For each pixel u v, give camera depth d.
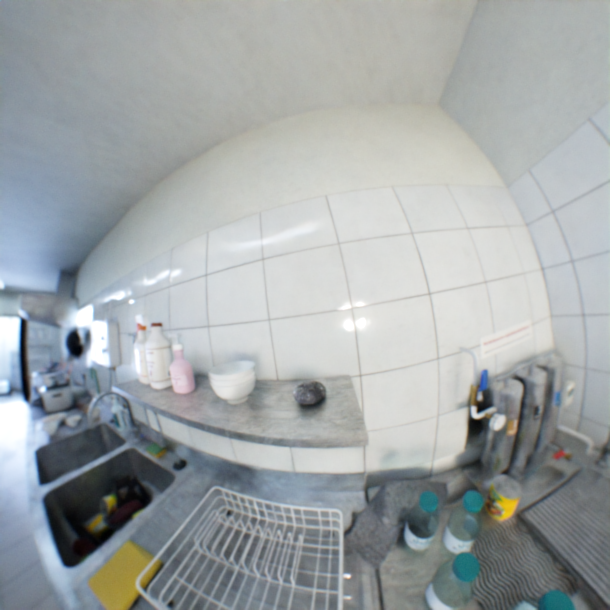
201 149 0.672
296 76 0.379
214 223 0.568
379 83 0.383
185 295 0.556
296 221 0.486
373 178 0.446
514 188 0.273
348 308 0.420
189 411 0.248
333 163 0.487
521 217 0.284
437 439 0.294
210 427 0.208
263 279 0.484
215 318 0.508
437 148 0.398
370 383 0.378
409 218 0.405
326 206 0.470
